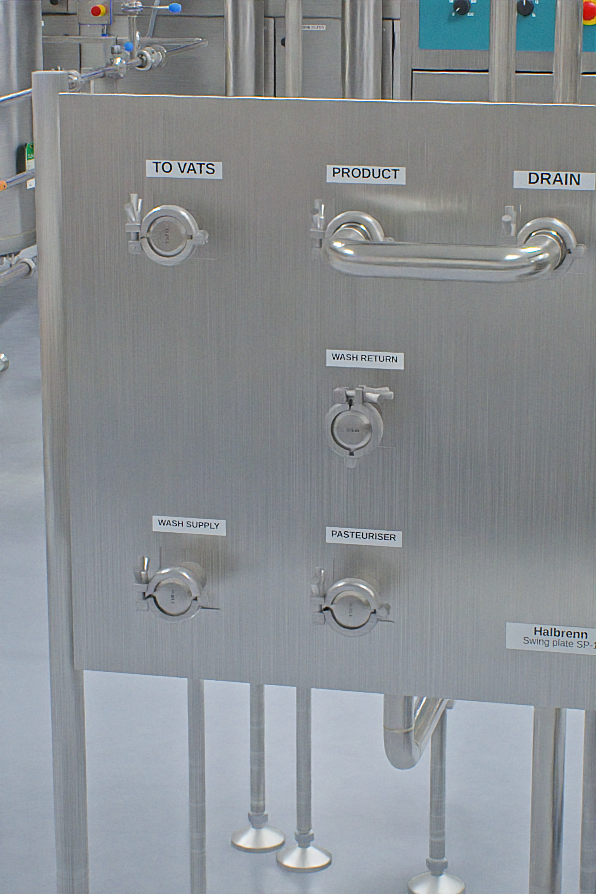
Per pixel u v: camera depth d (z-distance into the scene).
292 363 2.512
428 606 2.545
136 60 7.032
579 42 3.129
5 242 7.255
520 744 3.719
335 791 3.533
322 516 2.547
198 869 3.014
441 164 2.421
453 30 4.745
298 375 2.514
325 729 3.784
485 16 4.724
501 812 3.455
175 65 8.916
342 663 2.584
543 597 2.512
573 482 2.473
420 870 3.258
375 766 3.630
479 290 2.445
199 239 2.427
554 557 2.498
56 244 2.553
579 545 2.488
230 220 2.488
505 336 2.451
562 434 2.463
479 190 2.419
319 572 2.495
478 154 2.410
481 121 2.401
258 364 2.521
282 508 2.555
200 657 2.622
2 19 7.100
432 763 3.143
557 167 2.395
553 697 2.537
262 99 2.448
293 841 3.354
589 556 2.489
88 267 2.538
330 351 2.498
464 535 2.515
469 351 2.464
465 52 4.755
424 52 4.774
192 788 2.987
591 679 2.522
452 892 3.166
